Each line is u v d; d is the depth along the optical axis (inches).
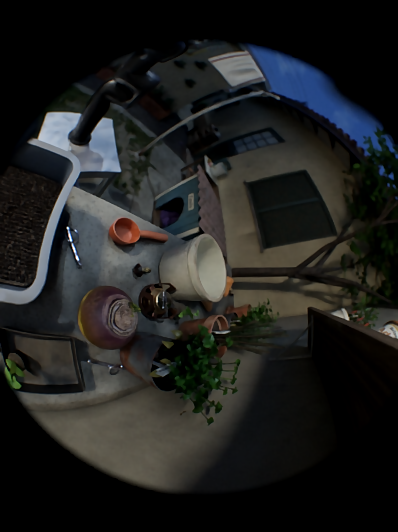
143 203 56.28
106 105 6.09
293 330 31.02
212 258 21.08
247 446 3.37
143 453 2.34
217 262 21.00
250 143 84.03
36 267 4.09
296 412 5.35
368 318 9.57
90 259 9.57
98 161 13.91
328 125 29.50
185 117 118.54
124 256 12.91
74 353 5.86
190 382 7.82
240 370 15.85
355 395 2.00
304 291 52.66
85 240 9.21
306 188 59.24
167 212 64.33
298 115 52.08
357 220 40.21
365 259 28.11
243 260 70.41
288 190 65.00
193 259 13.75
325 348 9.22
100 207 10.57
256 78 11.64
